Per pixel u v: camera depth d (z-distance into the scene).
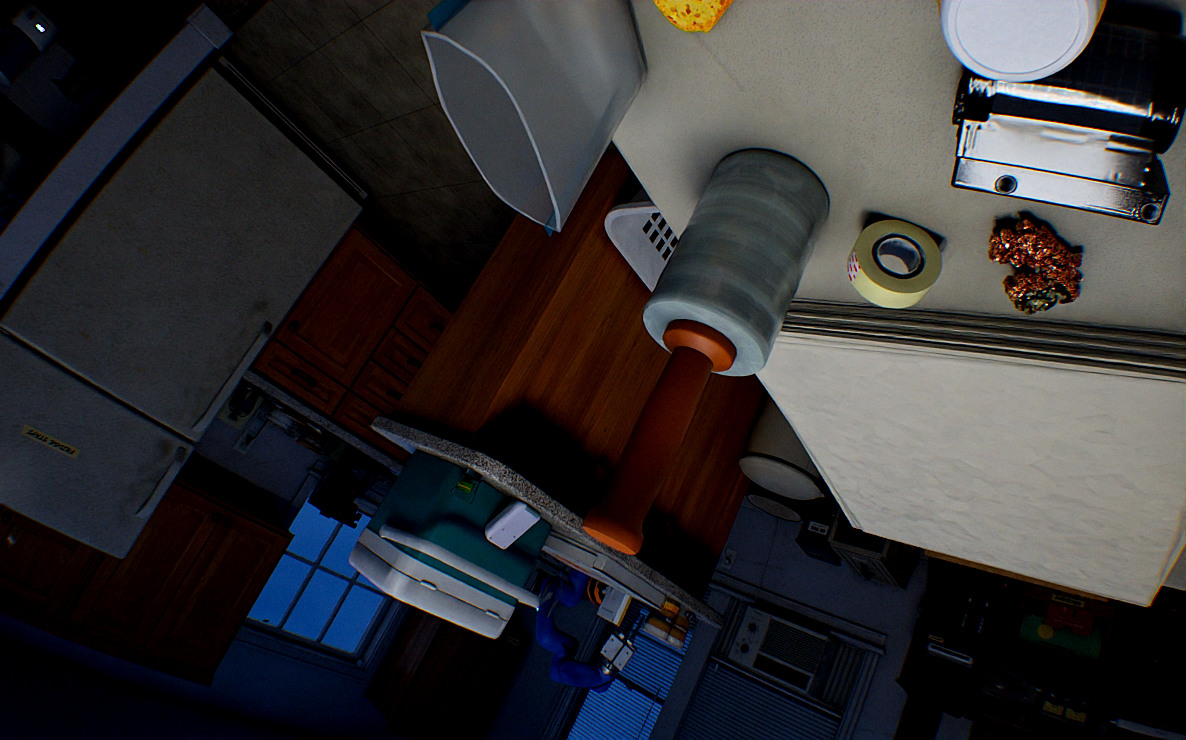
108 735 2.205
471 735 3.845
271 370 2.500
